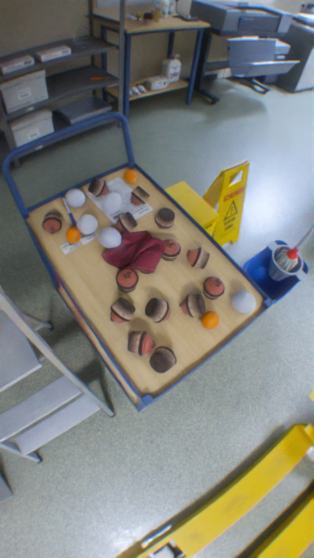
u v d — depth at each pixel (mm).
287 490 1123
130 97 2291
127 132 958
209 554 964
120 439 1236
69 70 2058
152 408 1320
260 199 2059
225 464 1198
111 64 2252
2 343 772
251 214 1973
